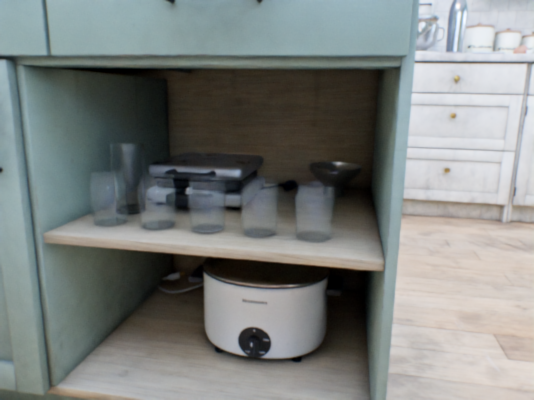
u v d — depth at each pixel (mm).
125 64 668
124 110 1016
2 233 750
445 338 1219
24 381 813
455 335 1235
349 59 605
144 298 1176
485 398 976
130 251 1084
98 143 920
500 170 2322
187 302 1174
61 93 794
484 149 2310
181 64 651
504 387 1016
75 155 845
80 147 859
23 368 807
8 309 784
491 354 1146
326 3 576
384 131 832
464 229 2256
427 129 2348
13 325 790
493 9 2702
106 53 646
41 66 742
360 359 932
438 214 2498
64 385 832
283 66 645
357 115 1164
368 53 580
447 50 2279
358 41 579
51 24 652
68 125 819
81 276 887
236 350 915
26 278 762
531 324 1304
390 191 647
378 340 709
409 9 559
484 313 1367
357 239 763
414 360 1113
